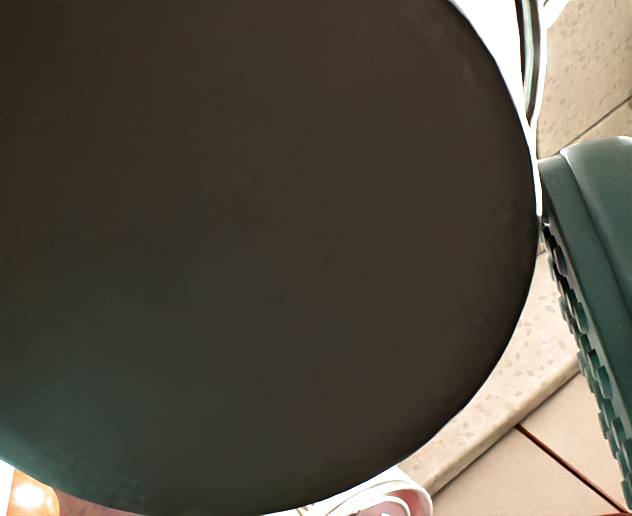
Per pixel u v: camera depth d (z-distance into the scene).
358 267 0.104
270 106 0.098
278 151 0.100
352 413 0.109
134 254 0.103
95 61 0.096
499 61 0.098
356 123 0.099
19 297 0.104
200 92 0.097
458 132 0.099
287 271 0.104
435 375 0.108
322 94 0.098
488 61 0.097
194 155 0.099
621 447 0.099
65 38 0.095
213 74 0.097
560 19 0.514
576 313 0.107
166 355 0.106
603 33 0.542
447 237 0.103
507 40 0.123
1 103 0.097
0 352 0.106
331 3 0.095
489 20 0.111
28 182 0.100
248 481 0.111
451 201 0.102
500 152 0.100
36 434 0.109
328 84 0.098
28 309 0.104
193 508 0.112
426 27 0.096
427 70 0.097
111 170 0.100
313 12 0.095
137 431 0.109
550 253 0.120
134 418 0.108
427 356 0.107
